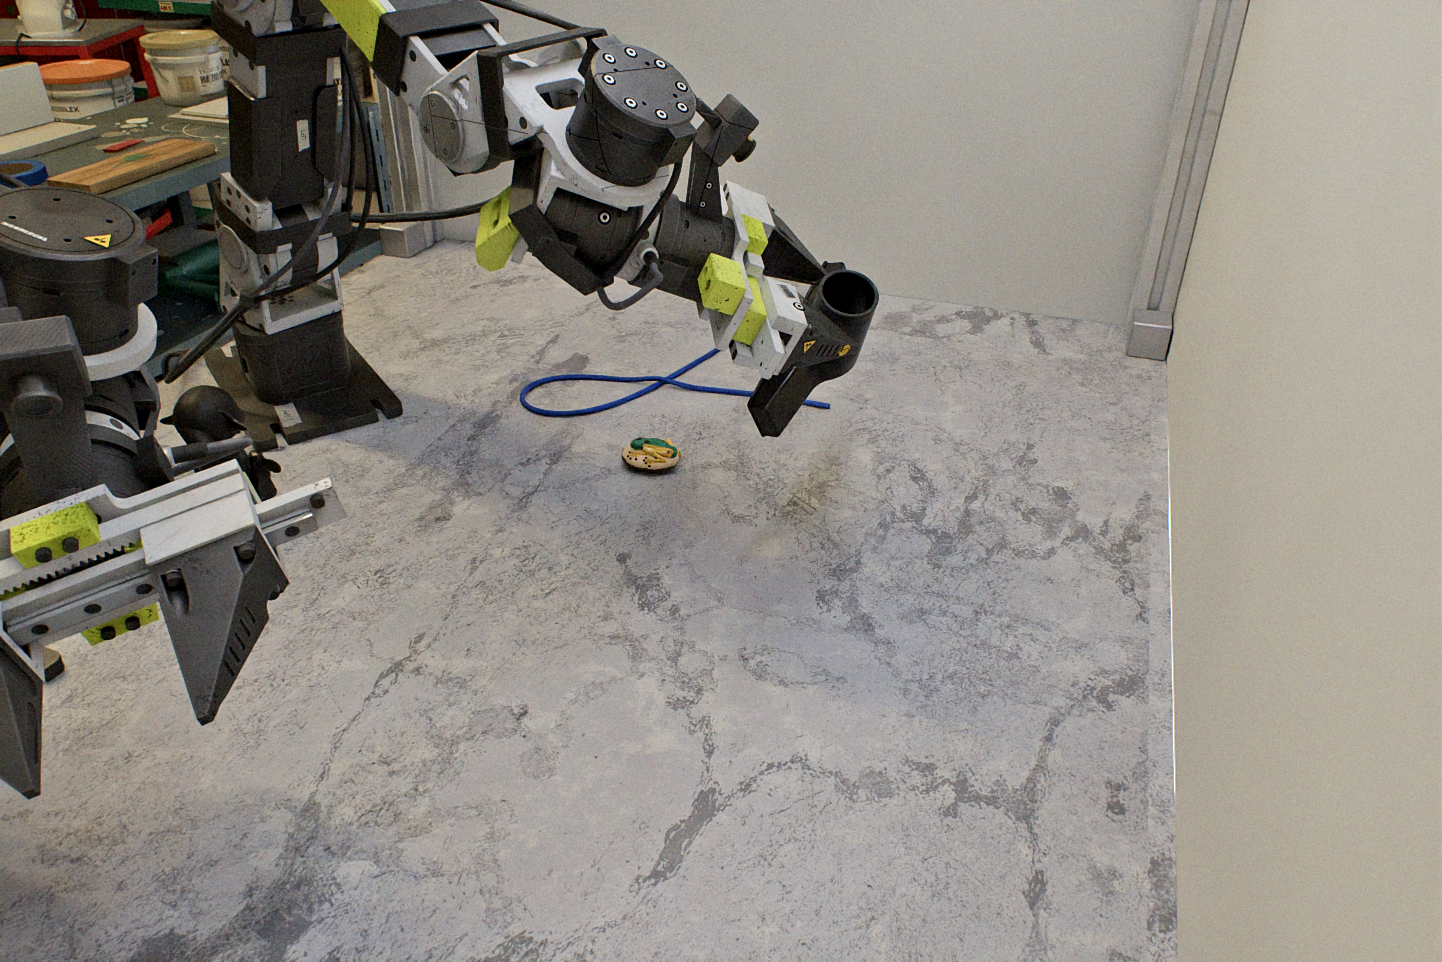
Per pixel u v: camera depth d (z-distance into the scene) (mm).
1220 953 436
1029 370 1052
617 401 983
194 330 1858
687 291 690
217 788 599
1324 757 350
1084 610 736
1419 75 385
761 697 663
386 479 878
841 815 585
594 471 888
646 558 785
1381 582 327
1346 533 371
